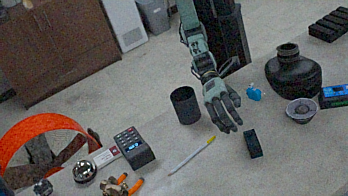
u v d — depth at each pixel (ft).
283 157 3.514
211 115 3.662
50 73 12.134
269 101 4.208
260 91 4.233
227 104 3.597
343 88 3.854
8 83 13.138
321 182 3.156
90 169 3.985
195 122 4.275
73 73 12.499
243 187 3.375
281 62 4.334
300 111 3.723
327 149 3.423
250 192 3.308
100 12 12.095
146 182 3.763
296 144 3.592
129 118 10.397
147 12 13.342
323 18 5.029
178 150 4.005
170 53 12.599
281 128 3.824
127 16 12.936
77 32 12.012
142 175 3.857
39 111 12.049
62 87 12.673
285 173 3.358
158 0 13.288
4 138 6.924
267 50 11.127
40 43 11.602
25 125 6.960
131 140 4.143
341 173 3.161
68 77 12.474
